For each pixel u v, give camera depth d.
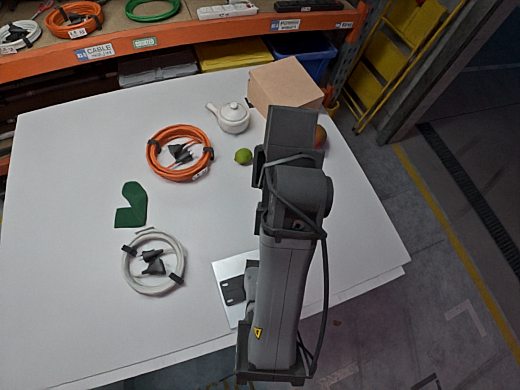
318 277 0.762
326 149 0.985
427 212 1.743
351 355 1.298
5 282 0.668
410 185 1.836
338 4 1.106
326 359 1.283
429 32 1.235
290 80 0.965
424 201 1.783
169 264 0.744
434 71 1.344
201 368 1.221
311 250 0.250
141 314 0.675
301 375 0.278
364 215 0.870
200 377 1.201
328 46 1.404
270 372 0.279
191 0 1.064
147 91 1.055
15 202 0.783
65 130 0.933
